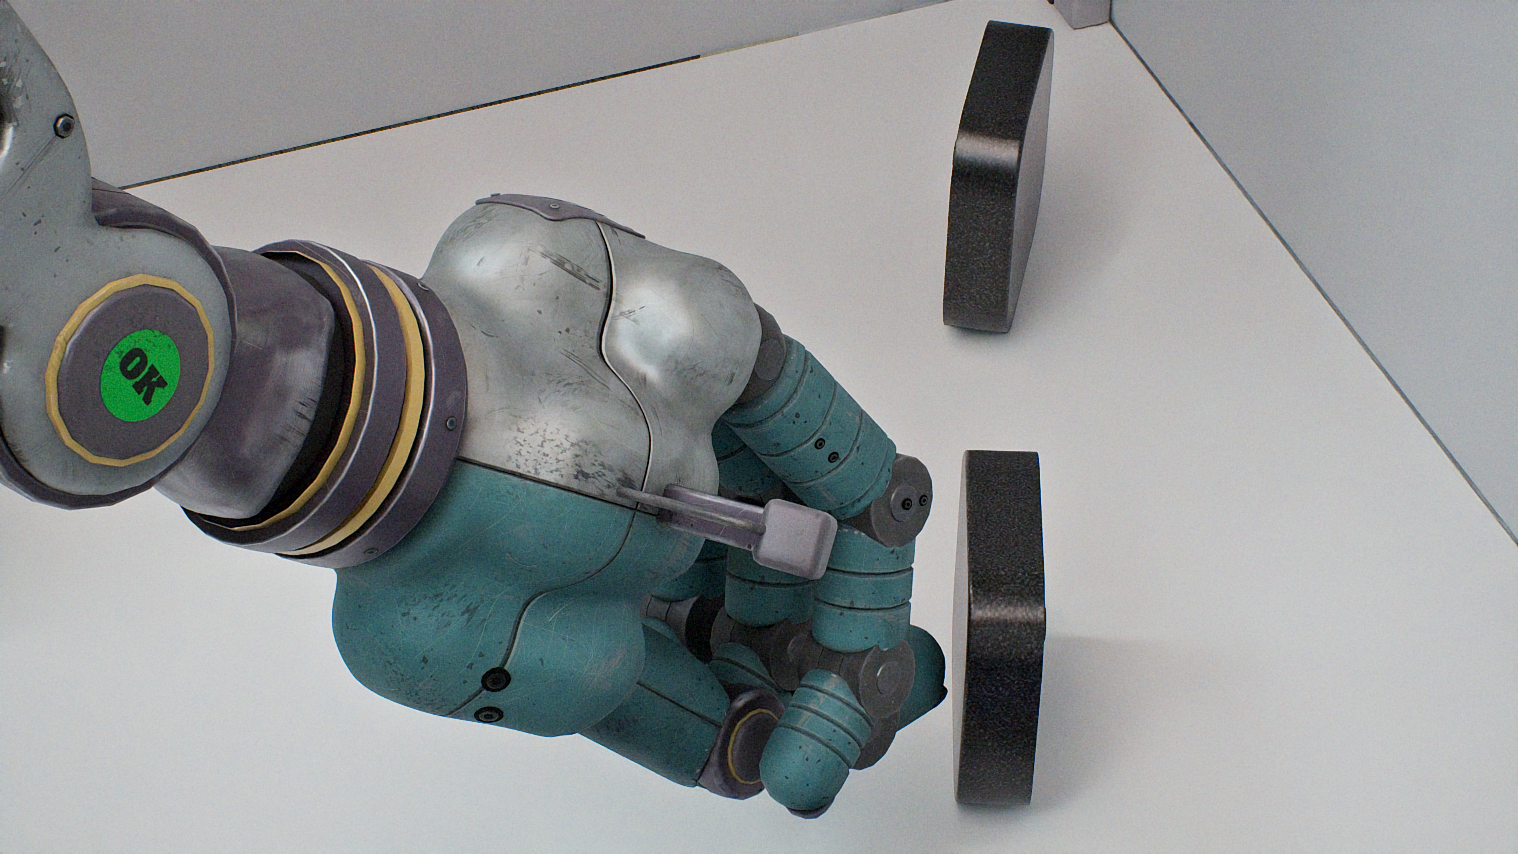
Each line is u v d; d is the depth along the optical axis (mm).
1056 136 1524
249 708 1283
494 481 1005
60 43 1437
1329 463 1380
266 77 1485
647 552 1027
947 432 1391
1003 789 1226
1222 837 1244
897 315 1440
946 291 1402
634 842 1240
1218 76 1495
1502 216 1302
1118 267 1463
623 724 1101
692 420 1043
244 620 1315
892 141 1520
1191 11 1504
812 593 1154
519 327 1029
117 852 1234
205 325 924
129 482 928
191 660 1300
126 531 1347
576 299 1036
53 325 895
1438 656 1307
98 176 1485
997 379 1413
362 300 980
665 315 1037
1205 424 1396
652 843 1240
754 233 1476
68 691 1288
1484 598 1329
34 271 890
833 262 1463
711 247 1469
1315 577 1336
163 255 913
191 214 1481
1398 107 1356
